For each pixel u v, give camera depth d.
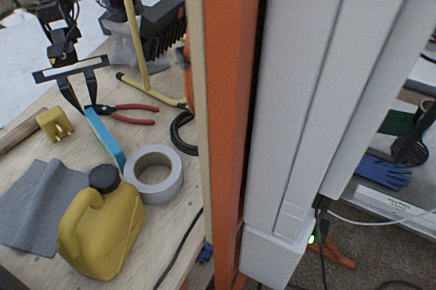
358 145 0.378
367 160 1.482
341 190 0.450
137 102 0.870
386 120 1.638
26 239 0.642
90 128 0.820
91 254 0.531
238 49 0.261
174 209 0.694
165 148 0.725
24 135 0.785
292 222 0.499
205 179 0.442
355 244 1.535
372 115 0.340
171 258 0.636
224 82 0.294
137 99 0.876
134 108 0.854
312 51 0.279
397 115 1.657
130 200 0.591
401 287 1.426
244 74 0.295
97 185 0.548
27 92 1.075
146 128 0.820
